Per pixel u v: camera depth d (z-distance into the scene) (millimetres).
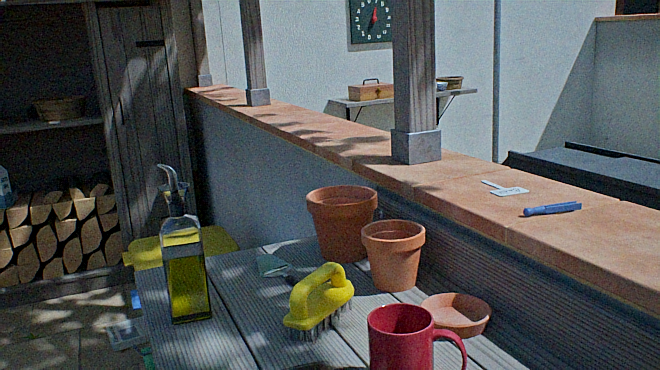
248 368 800
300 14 3752
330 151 1489
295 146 1807
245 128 2364
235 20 3603
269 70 3756
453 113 4374
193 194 3257
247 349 849
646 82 4370
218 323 930
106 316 2868
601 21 4660
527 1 4405
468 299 913
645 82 4378
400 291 997
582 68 4759
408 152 1275
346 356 815
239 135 2482
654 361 651
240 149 2505
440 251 1041
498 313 906
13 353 2575
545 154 1605
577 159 1529
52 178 3388
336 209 1080
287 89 3831
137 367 2413
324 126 1854
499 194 1028
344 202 1206
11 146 3269
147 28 2976
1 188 2981
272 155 2061
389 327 756
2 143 3248
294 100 3867
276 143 1992
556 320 789
